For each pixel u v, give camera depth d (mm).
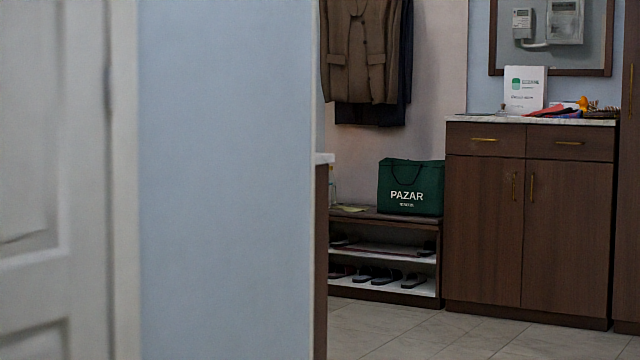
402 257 4572
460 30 4637
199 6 2238
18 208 1775
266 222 2569
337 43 4738
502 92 4592
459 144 4345
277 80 2576
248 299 2511
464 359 3718
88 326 1962
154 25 2094
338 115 4897
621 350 3857
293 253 2711
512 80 4428
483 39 4614
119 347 2035
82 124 1911
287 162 2650
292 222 2695
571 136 4092
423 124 4777
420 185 4531
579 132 4074
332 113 5023
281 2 2569
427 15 4714
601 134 4029
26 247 1808
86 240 1941
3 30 1715
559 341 3989
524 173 4209
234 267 2441
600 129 4029
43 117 1818
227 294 2419
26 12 1762
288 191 2665
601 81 4358
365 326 4213
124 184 2015
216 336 2386
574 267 4136
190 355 2290
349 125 4981
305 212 2760
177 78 2180
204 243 2315
